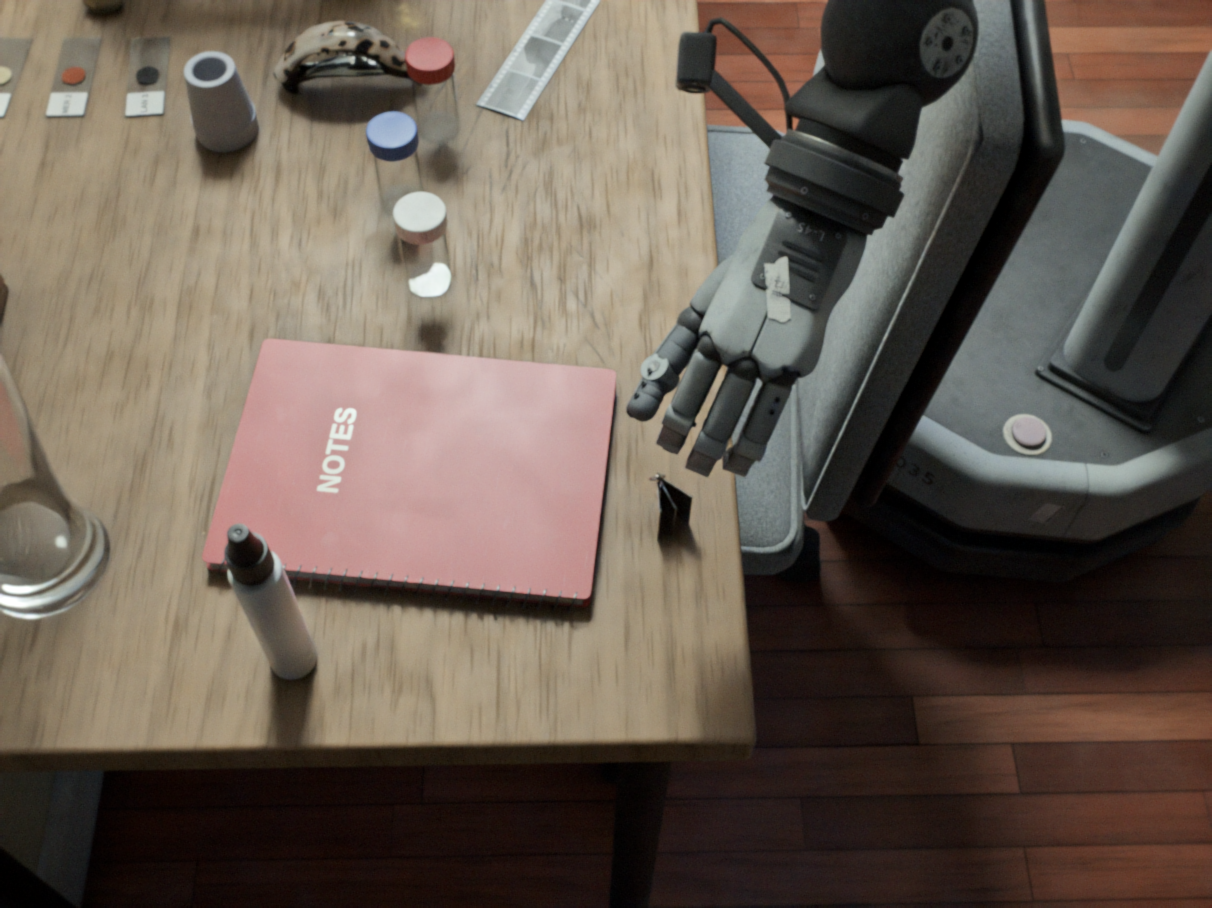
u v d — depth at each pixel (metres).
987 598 1.574
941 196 0.779
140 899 1.389
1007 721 1.498
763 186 1.280
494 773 1.461
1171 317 1.282
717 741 0.712
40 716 0.713
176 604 0.746
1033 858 1.422
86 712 0.714
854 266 0.645
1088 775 1.468
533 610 0.747
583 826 1.433
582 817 1.438
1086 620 1.562
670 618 0.746
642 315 0.851
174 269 0.865
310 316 0.847
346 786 1.452
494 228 0.886
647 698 0.722
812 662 1.531
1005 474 1.377
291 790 1.449
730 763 1.470
